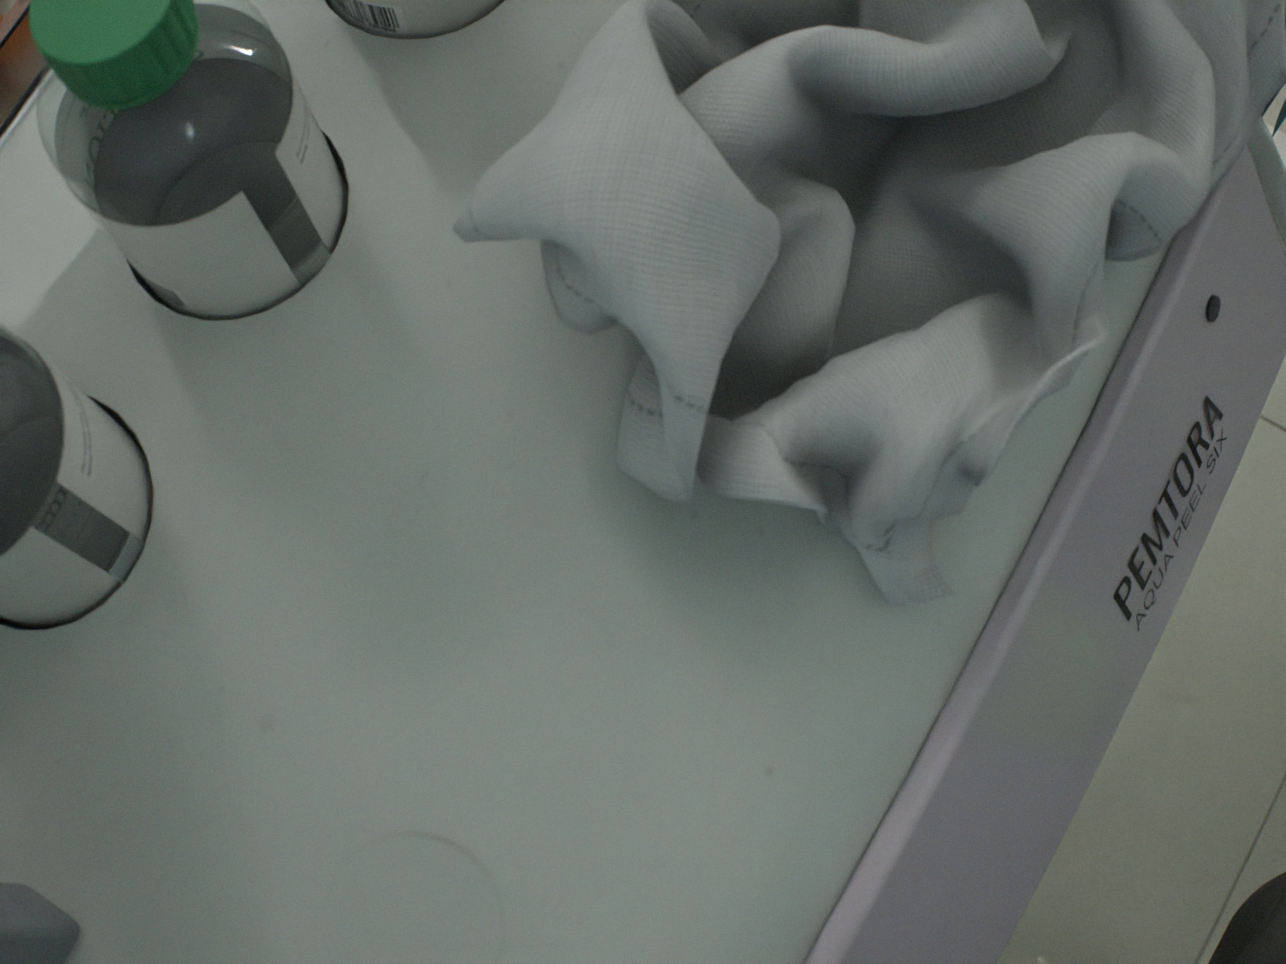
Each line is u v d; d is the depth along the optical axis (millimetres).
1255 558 1356
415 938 352
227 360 392
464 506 380
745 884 356
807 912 364
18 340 342
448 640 371
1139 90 382
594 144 312
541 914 353
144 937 353
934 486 343
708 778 361
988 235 362
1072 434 398
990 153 393
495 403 387
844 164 394
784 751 363
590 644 370
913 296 379
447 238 399
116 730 366
